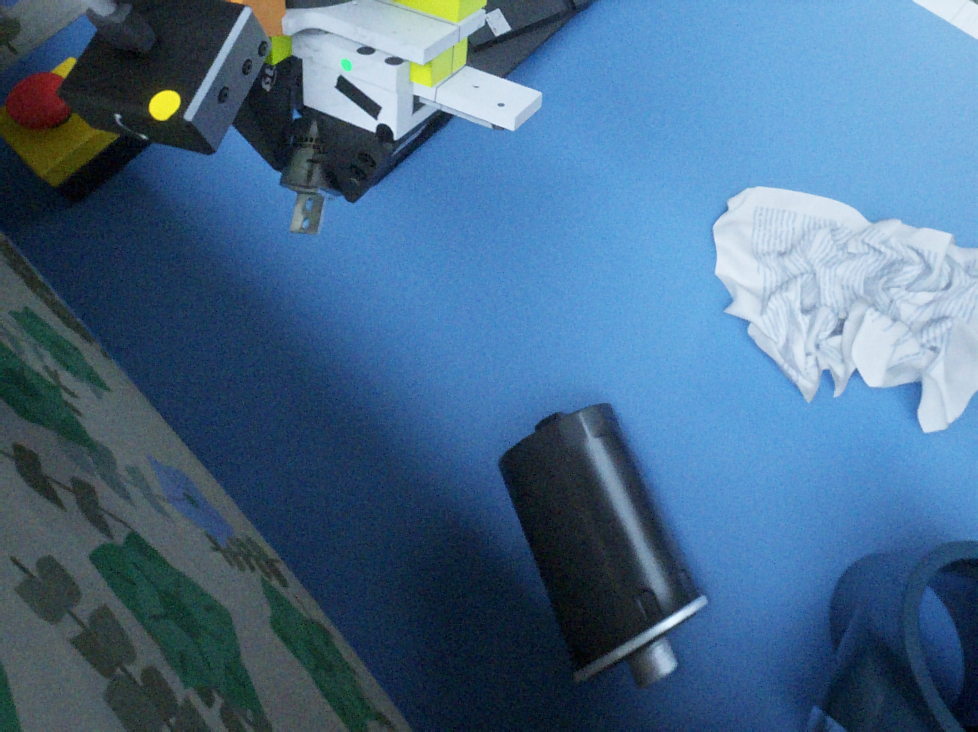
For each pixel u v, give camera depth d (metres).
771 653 0.524
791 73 0.720
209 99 0.264
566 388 0.599
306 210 0.392
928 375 0.570
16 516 0.319
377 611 0.537
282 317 0.626
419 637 0.531
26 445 0.372
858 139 0.689
